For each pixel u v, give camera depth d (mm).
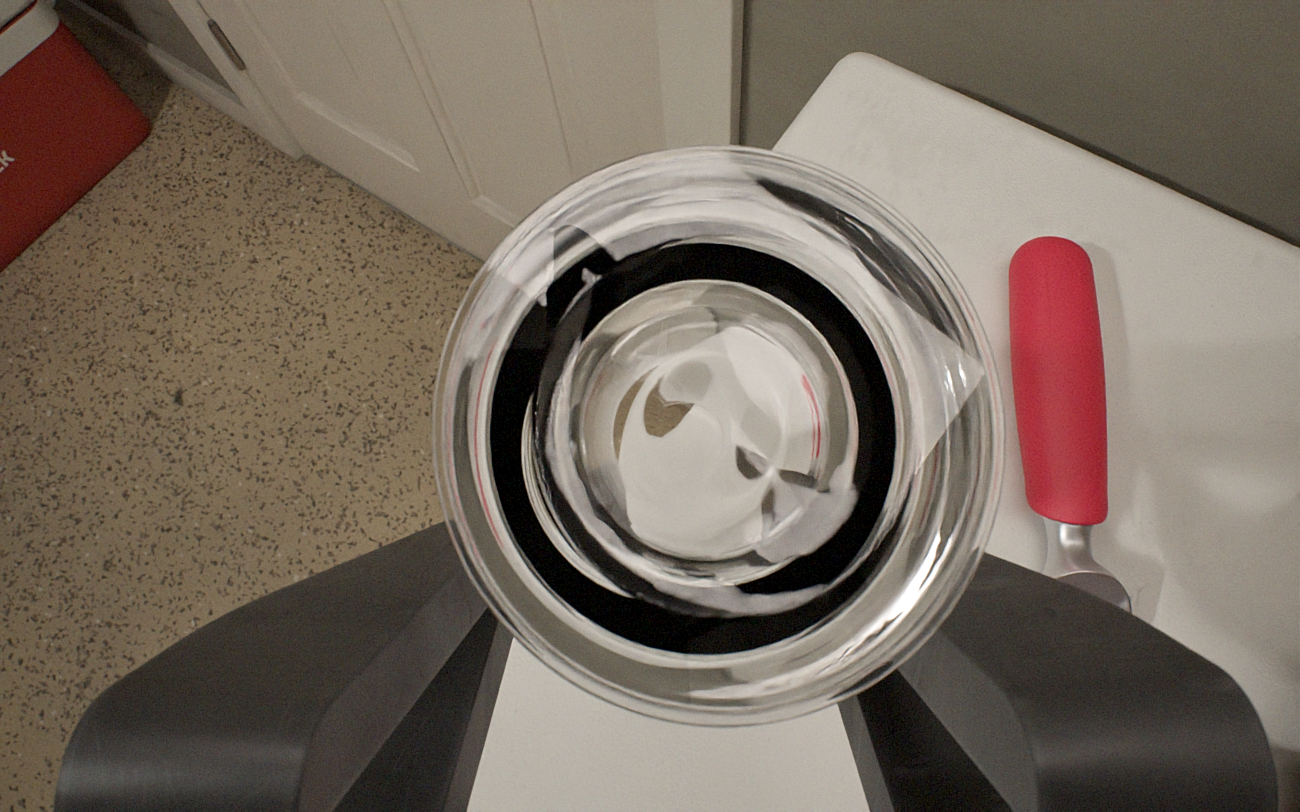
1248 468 332
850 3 516
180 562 1212
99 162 1500
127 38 1562
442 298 1381
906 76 427
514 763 299
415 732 106
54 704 1134
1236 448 335
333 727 70
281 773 65
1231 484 329
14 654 1165
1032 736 66
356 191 1484
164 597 1191
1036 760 65
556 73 802
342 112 1229
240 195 1493
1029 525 326
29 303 1417
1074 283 342
